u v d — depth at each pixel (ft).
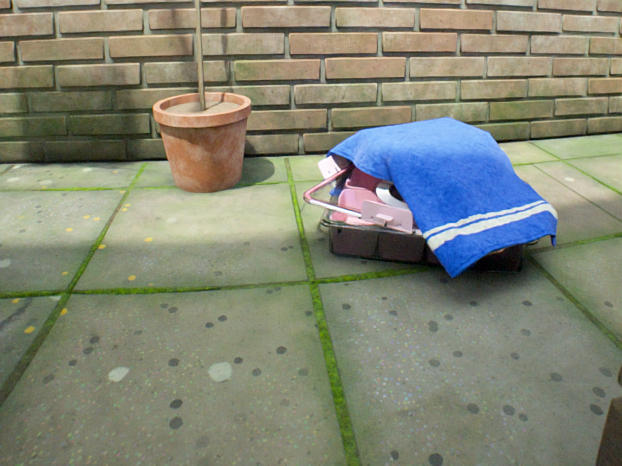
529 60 4.279
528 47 4.259
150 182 3.369
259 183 3.423
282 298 2.075
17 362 1.557
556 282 2.156
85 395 1.434
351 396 1.496
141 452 1.248
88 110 3.616
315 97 3.957
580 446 1.280
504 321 1.882
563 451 1.265
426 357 1.687
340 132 4.088
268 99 3.881
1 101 3.441
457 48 4.118
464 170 2.408
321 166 2.912
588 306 1.946
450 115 4.244
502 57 4.216
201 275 2.225
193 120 2.971
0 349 1.615
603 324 1.818
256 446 1.287
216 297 2.056
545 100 4.432
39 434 1.294
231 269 2.295
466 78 4.210
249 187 3.355
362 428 1.360
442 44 4.055
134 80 3.619
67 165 3.630
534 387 1.505
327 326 1.887
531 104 4.402
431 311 1.977
